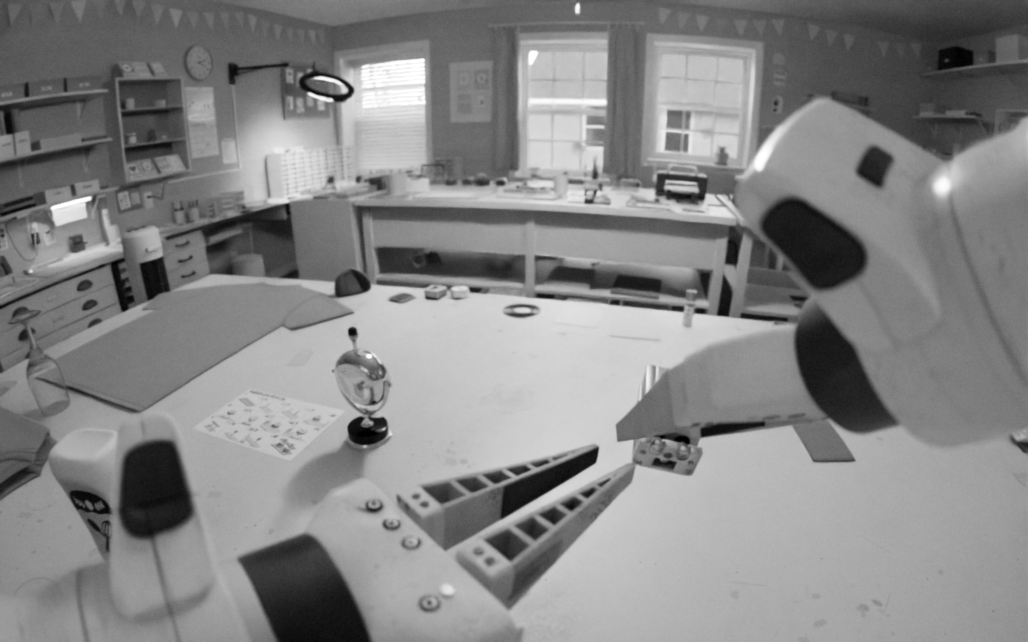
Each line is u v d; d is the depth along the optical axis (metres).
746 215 0.138
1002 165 0.086
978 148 0.098
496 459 0.646
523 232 2.211
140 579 0.109
